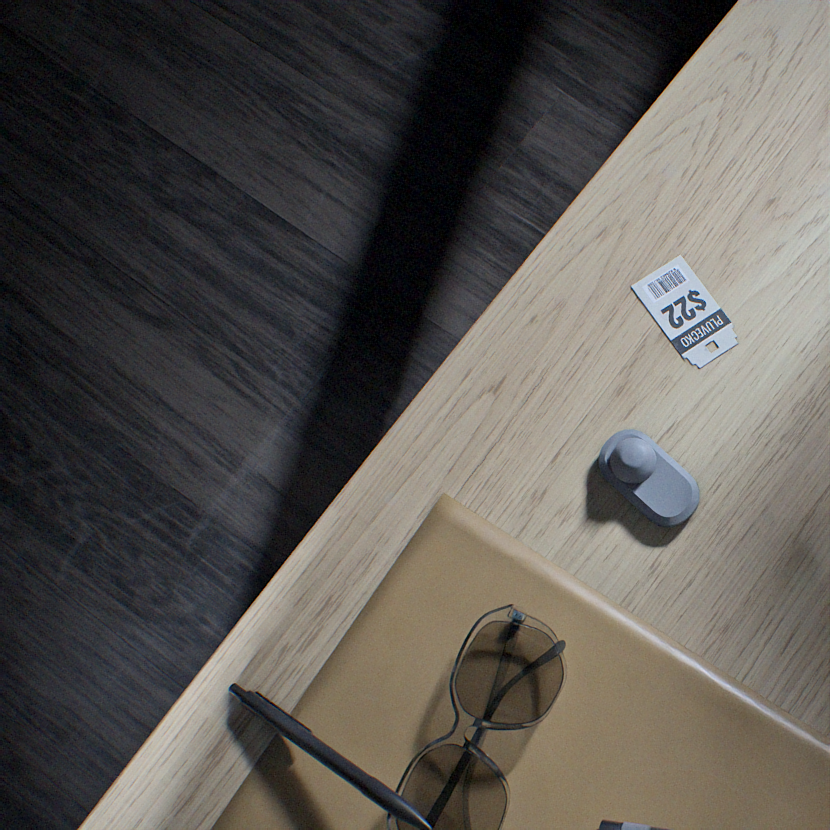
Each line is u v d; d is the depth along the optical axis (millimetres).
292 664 688
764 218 755
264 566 1518
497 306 741
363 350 1587
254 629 693
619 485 703
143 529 1529
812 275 746
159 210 1637
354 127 1666
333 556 704
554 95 1678
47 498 1539
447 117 1670
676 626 694
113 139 1663
